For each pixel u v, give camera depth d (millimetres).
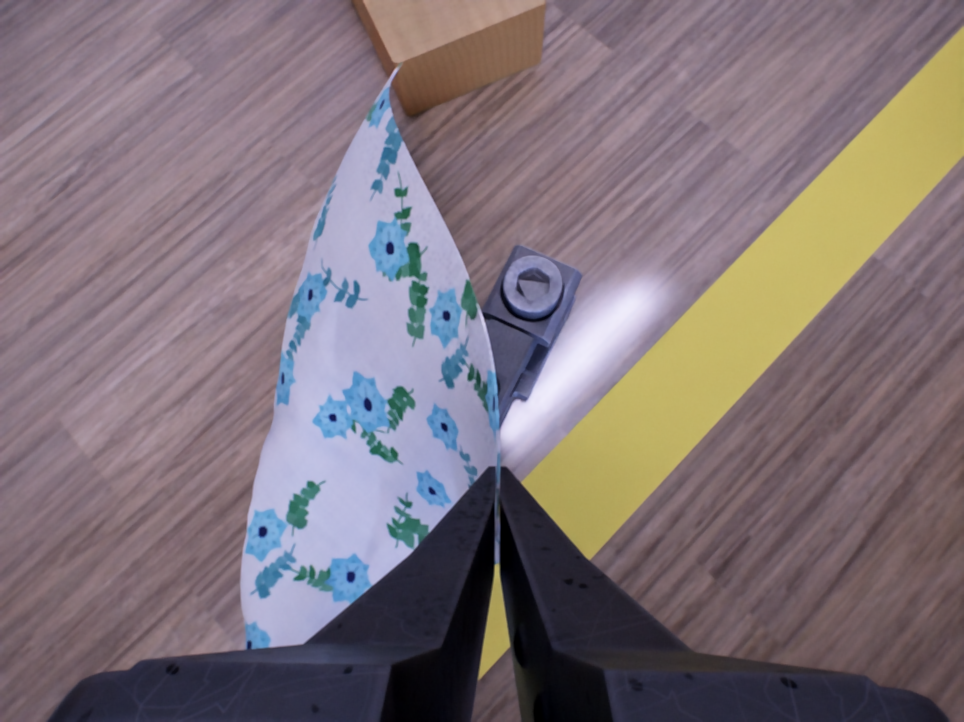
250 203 226
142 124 237
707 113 227
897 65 228
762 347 203
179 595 192
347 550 189
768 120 225
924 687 176
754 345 204
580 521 192
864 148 220
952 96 224
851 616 182
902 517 188
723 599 185
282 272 218
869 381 199
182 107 238
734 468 194
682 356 204
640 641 68
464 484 157
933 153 218
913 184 216
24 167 234
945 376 198
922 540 186
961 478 190
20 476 204
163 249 223
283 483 192
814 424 197
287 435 192
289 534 189
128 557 196
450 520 98
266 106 236
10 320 218
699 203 218
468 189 223
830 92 226
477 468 147
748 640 182
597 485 195
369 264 171
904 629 180
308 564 187
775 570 186
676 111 227
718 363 203
